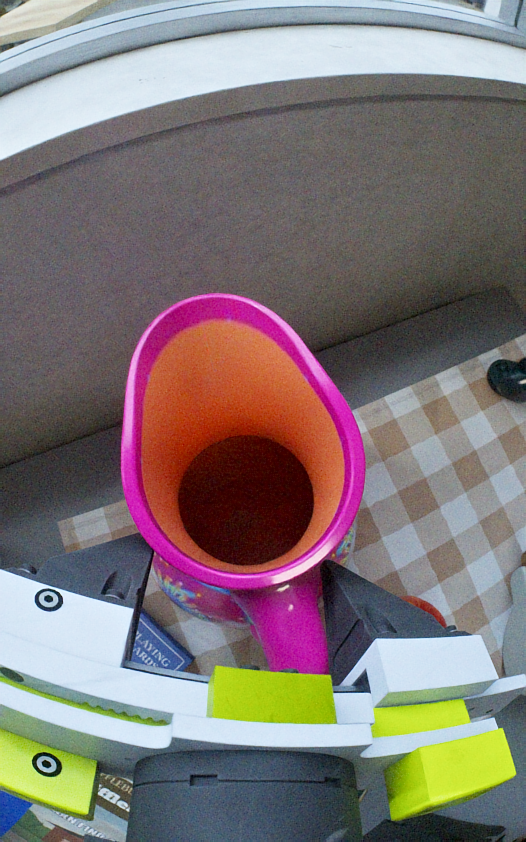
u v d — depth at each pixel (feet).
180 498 1.142
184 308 0.623
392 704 0.318
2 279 0.793
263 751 0.220
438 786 0.196
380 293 1.503
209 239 0.959
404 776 0.231
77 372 1.203
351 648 0.415
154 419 0.588
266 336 0.617
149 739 0.232
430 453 1.318
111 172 0.698
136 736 0.231
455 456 1.310
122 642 0.310
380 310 1.624
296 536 1.154
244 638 1.091
